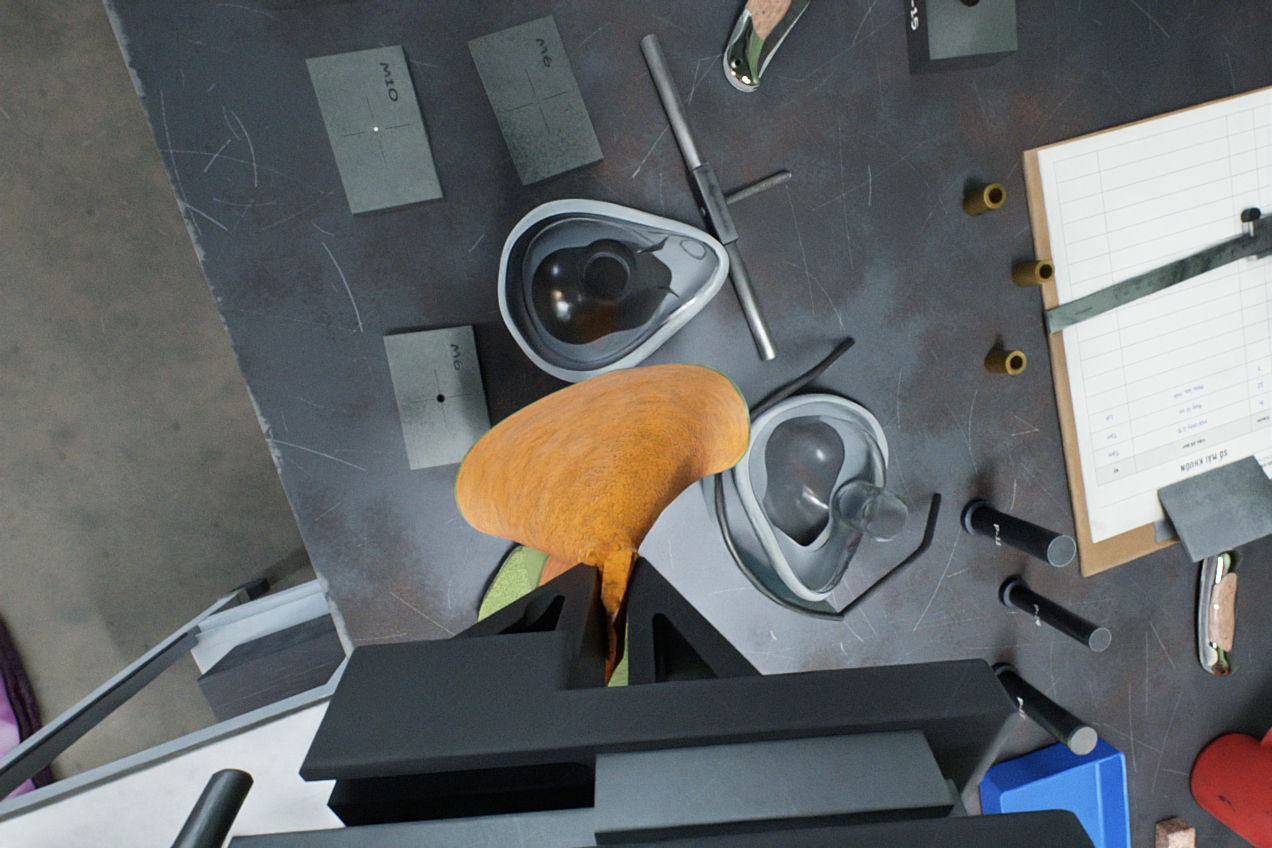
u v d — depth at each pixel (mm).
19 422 1028
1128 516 413
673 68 324
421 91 305
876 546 389
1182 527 406
